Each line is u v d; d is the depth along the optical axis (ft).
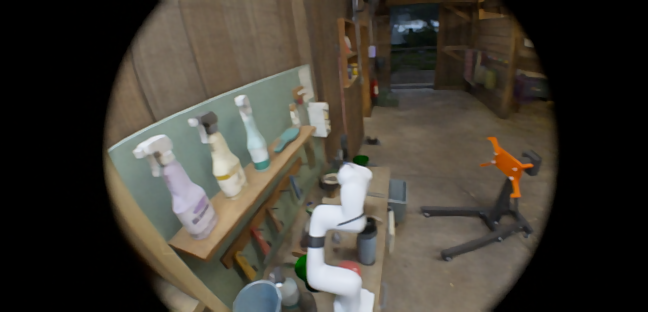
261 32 2.735
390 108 17.669
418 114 15.675
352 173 2.377
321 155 5.245
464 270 5.050
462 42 18.287
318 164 5.053
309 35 4.321
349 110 8.692
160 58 1.454
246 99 2.057
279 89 3.191
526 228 5.253
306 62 4.258
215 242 1.499
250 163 2.562
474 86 18.282
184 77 1.697
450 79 20.376
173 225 1.588
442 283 4.870
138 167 1.311
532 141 10.221
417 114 15.697
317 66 4.869
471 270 5.002
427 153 10.573
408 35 67.922
